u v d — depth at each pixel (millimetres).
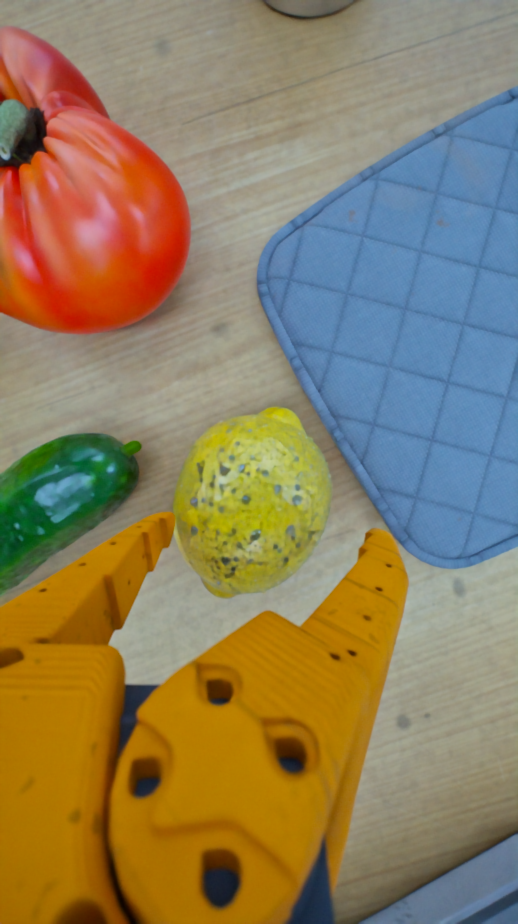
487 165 153
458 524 154
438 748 165
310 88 167
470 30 164
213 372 168
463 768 165
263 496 107
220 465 111
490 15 164
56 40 170
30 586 171
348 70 166
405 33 165
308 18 167
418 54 165
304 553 119
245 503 106
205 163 168
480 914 149
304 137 167
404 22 165
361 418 155
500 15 164
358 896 167
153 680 169
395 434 155
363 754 52
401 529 157
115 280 119
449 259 154
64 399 171
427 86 165
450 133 154
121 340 170
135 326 169
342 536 167
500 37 164
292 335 157
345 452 158
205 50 168
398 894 166
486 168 153
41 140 118
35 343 171
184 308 169
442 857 165
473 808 165
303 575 167
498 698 164
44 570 171
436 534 154
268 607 168
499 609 164
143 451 169
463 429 154
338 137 166
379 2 166
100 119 106
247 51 167
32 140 114
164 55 169
